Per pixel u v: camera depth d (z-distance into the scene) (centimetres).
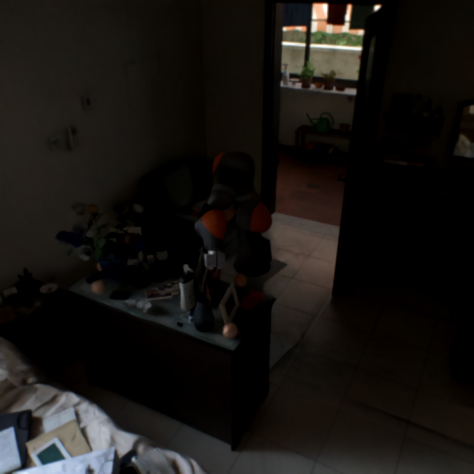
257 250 297.8
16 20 287.8
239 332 250.3
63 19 316.6
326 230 501.3
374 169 395.1
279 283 421.6
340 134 636.7
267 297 277.0
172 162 447.0
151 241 423.6
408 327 370.5
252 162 260.0
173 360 267.6
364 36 301.7
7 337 288.3
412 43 376.6
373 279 425.4
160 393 289.0
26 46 297.5
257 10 422.3
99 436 225.5
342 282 422.0
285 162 667.9
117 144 389.6
